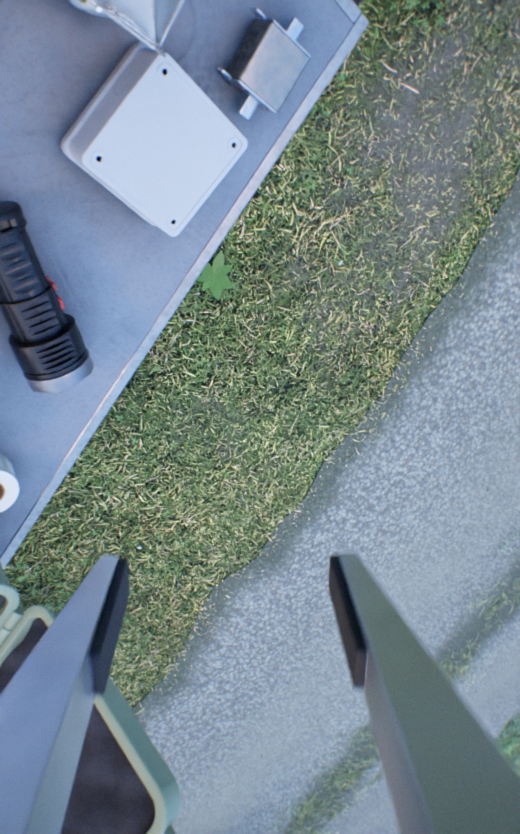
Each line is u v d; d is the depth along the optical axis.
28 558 1.437
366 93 1.229
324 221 1.339
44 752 0.086
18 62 0.429
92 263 0.530
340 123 1.237
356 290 1.489
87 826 0.507
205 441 1.512
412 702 0.096
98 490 1.439
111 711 0.510
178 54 0.475
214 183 0.490
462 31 1.254
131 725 0.520
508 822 0.077
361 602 0.122
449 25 1.234
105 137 0.435
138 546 1.596
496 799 0.080
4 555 0.649
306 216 1.314
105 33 0.444
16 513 0.629
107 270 0.539
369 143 1.291
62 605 1.547
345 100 1.216
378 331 1.597
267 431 1.591
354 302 1.503
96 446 1.371
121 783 0.503
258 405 1.536
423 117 1.316
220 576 1.823
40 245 0.501
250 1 0.479
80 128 0.456
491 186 1.517
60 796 0.090
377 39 1.180
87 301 0.546
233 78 0.484
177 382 1.384
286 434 1.633
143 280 0.560
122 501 1.492
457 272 1.614
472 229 1.563
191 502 1.604
